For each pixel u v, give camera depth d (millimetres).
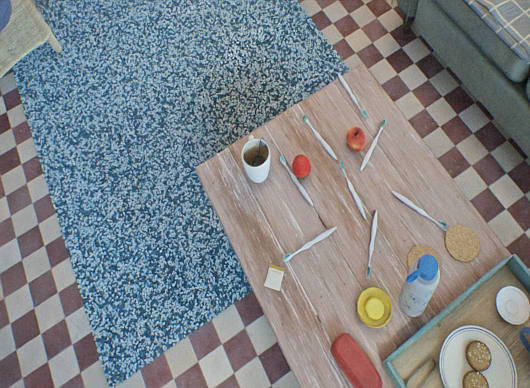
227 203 1531
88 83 2339
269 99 2205
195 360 1731
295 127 1635
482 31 1785
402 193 1495
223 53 2346
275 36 2364
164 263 1900
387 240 1433
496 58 1770
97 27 2495
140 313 1816
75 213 2025
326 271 1407
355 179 1530
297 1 2456
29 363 1777
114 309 1831
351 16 2390
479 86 1911
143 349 1757
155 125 2190
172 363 1733
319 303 1368
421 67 2215
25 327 1838
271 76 2259
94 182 2088
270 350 1724
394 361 1276
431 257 1168
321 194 1517
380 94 1665
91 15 2536
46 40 2485
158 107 2234
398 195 1480
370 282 1382
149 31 2450
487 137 2027
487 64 1834
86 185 2088
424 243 1419
